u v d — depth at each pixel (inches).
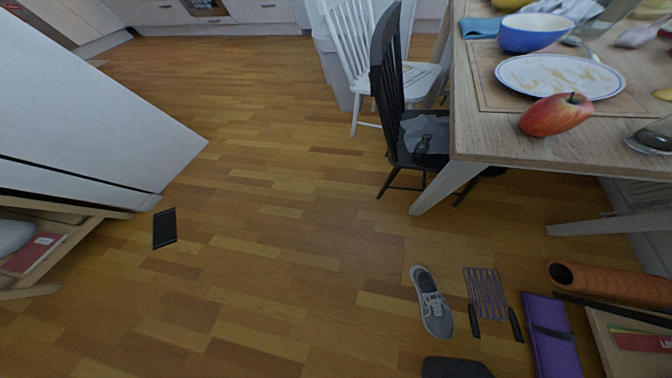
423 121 27.11
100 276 34.76
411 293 29.86
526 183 39.42
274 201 41.26
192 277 33.53
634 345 21.04
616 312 20.92
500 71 13.55
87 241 38.97
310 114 58.05
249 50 89.73
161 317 30.40
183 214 41.02
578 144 10.34
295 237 36.35
